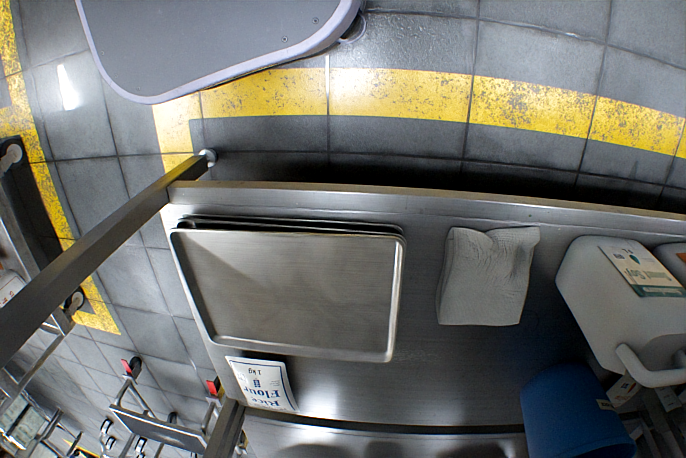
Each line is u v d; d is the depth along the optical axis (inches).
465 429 36.29
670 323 12.60
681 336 12.37
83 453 120.08
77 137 30.17
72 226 37.24
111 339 50.12
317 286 22.70
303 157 28.99
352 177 29.44
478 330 25.76
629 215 18.71
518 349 26.57
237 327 26.60
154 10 14.49
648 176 24.74
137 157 30.76
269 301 24.22
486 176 27.70
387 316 23.42
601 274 16.79
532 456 23.55
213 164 29.72
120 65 16.25
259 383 30.06
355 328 24.56
